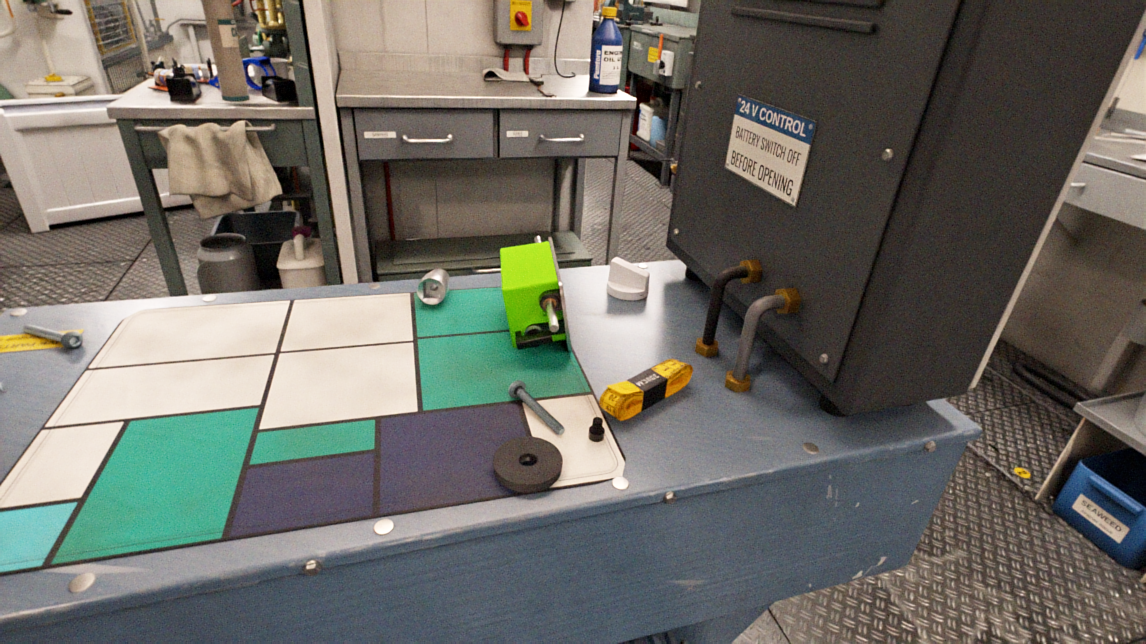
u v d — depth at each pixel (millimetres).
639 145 4298
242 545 371
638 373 562
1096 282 2126
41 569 348
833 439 496
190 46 5273
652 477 445
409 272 1950
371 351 564
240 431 458
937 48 367
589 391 531
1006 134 386
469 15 1924
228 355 544
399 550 385
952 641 1286
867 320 447
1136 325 1550
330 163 1596
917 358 471
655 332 630
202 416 470
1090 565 1487
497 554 420
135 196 2977
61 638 345
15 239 2699
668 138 3861
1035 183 415
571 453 461
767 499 484
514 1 1873
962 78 358
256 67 1720
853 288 453
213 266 1782
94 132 2774
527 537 421
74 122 2706
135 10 4216
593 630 501
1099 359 2140
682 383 542
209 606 366
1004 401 2085
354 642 421
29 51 3366
